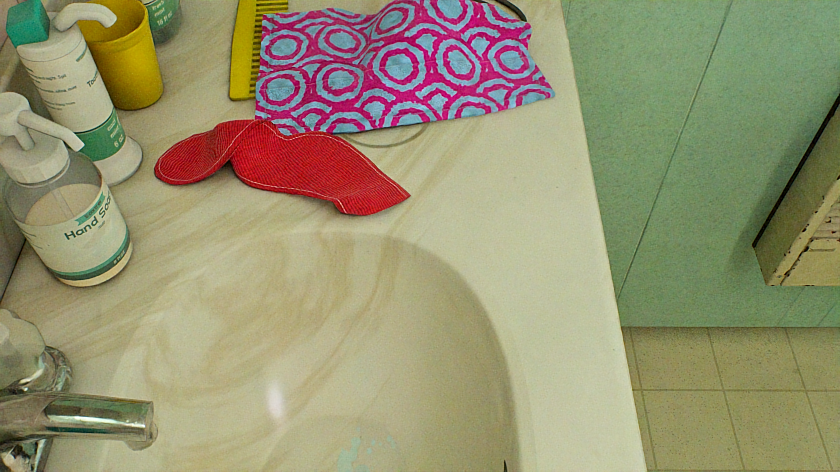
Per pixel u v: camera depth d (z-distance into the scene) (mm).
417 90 697
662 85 995
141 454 552
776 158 1104
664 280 1357
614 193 1168
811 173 1075
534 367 544
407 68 700
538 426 517
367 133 689
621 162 1113
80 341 559
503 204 637
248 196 643
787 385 1408
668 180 1144
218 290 620
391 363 675
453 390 639
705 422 1364
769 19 911
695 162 1112
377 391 673
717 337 1470
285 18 765
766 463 1318
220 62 749
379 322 674
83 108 591
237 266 622
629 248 1281
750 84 993
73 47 556
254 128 653
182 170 658
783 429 1356
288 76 716
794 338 1468
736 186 1154
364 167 659
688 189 1160
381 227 624
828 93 1004
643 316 1456
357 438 656
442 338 645
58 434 443
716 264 1317
